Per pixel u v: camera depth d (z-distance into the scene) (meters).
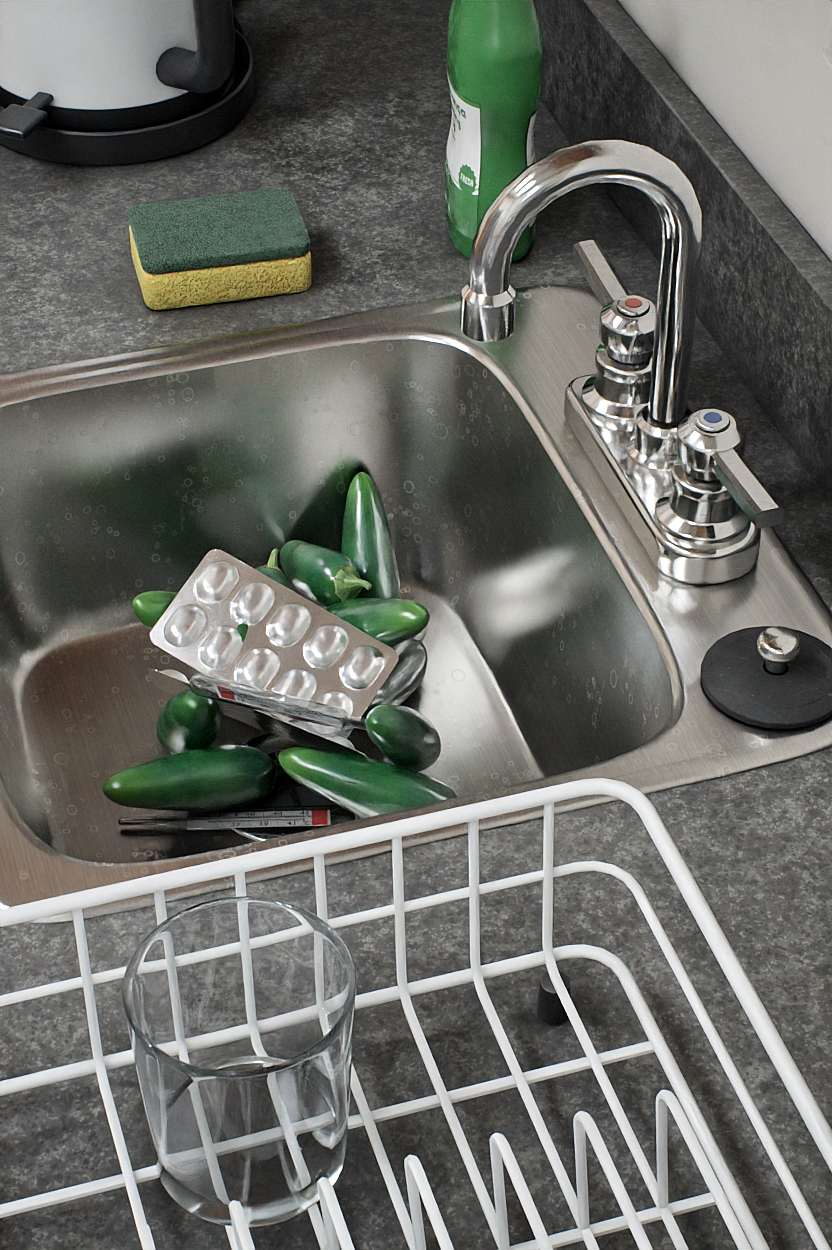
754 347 1.269
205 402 1.317
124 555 1.351
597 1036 0.954
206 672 1.269
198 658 1.271
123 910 1.003
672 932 0.996
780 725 1.083
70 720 1.311
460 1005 0.966
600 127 1.431
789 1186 0.819
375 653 1.273
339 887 1.014
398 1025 0.958
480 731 1.304
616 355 1.214
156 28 1.434
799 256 1.204
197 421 1.322
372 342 1.326
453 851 1.030
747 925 0.999
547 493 1.254
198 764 1.224
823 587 1.164
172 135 1.463
